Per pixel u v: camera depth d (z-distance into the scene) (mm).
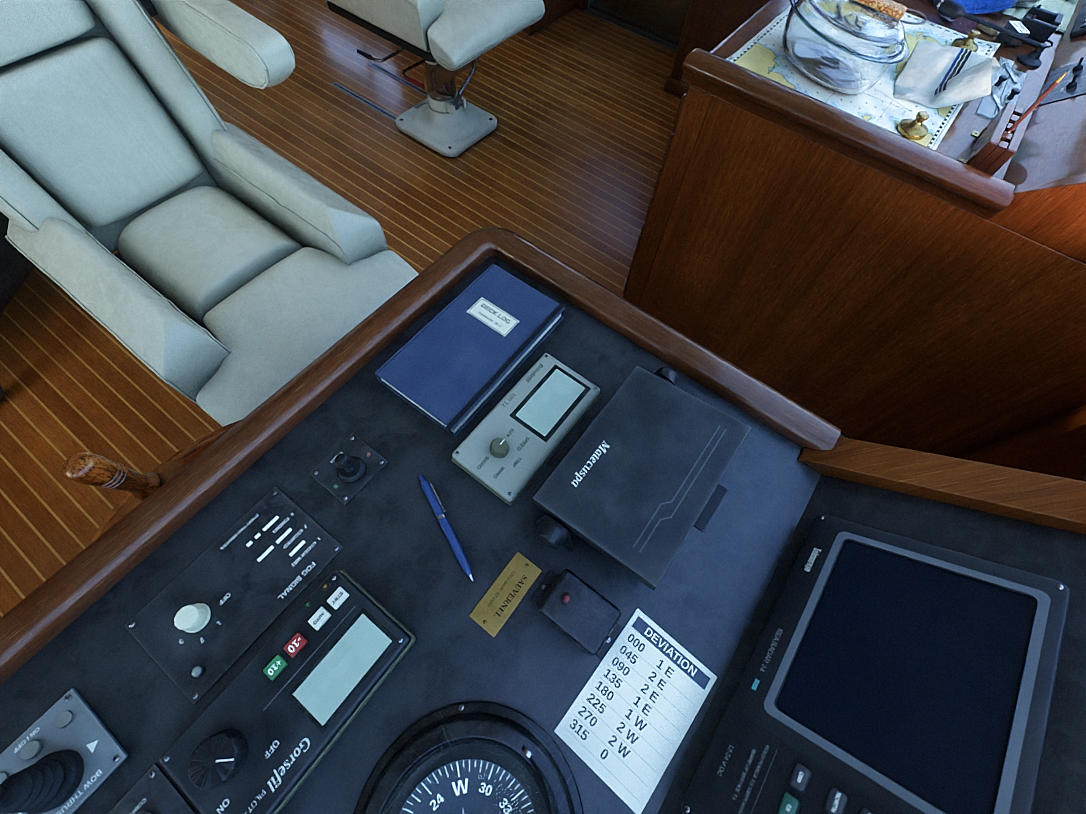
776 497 593
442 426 607
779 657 468
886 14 990
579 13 2942
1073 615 404
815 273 1243
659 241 1483
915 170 934
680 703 482
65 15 913
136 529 505
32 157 961
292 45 2589
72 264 951
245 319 1025
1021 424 1189
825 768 394
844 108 1038
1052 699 375
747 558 556
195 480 533
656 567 468
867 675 427
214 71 2437
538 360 640
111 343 1667
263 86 957
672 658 501
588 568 539
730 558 554
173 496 523
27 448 1477
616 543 482
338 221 1056
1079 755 349
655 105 2536
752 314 1467
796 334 1419
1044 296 971
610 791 447
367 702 468
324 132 2267
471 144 2265
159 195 1147
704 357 653
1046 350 1040
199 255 1081
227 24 893
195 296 1049
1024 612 407
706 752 441
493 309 672
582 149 2327
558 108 2471
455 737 438
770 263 1303
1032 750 348
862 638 449
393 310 658
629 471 523
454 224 2037
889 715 401
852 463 576
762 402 627
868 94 1070
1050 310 982
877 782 374
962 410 1264
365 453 584
